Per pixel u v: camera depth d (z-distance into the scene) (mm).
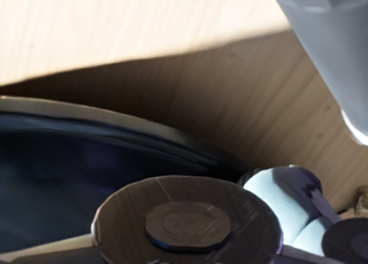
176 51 461
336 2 340
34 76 468
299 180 169
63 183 422
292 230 160
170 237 95
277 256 94
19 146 418
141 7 438
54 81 472
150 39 454
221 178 457
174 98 487
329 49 367
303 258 97
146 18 443
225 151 453
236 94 488
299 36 379
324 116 507
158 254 93
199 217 98
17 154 417
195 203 99
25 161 418
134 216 98
